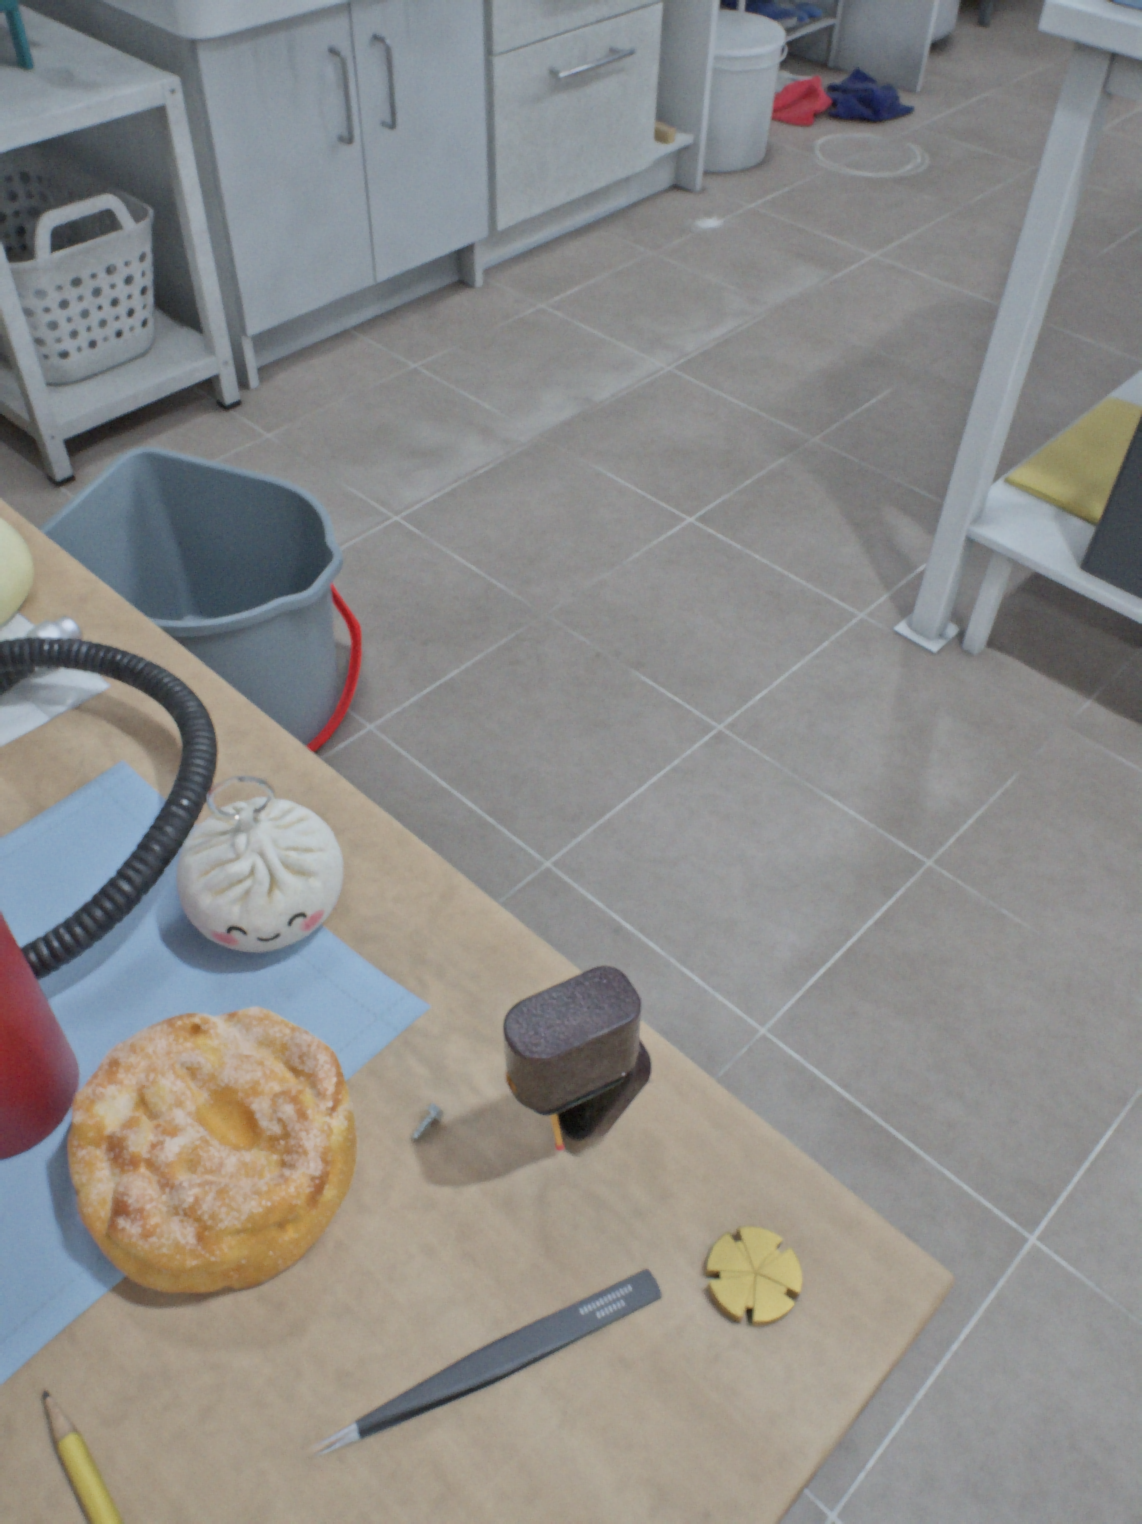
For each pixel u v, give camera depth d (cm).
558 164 245.7
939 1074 132.8
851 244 265.6
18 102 172.5
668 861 151.6
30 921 52.3
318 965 51.1
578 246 262.3
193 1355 40.9
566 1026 40.4
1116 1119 129.8
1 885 53.5
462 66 216.4
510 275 252.9
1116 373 231.8
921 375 229.9
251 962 51.1
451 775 160.3
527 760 162.4
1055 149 132.3
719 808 157.5
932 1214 122.5
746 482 205.8
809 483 205.9
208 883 48.5
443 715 167.6
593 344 235.0
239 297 208.5
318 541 157.3
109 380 203.8
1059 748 165.9
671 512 199.7
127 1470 38.6
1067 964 142.7
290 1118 42.4
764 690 172.3
